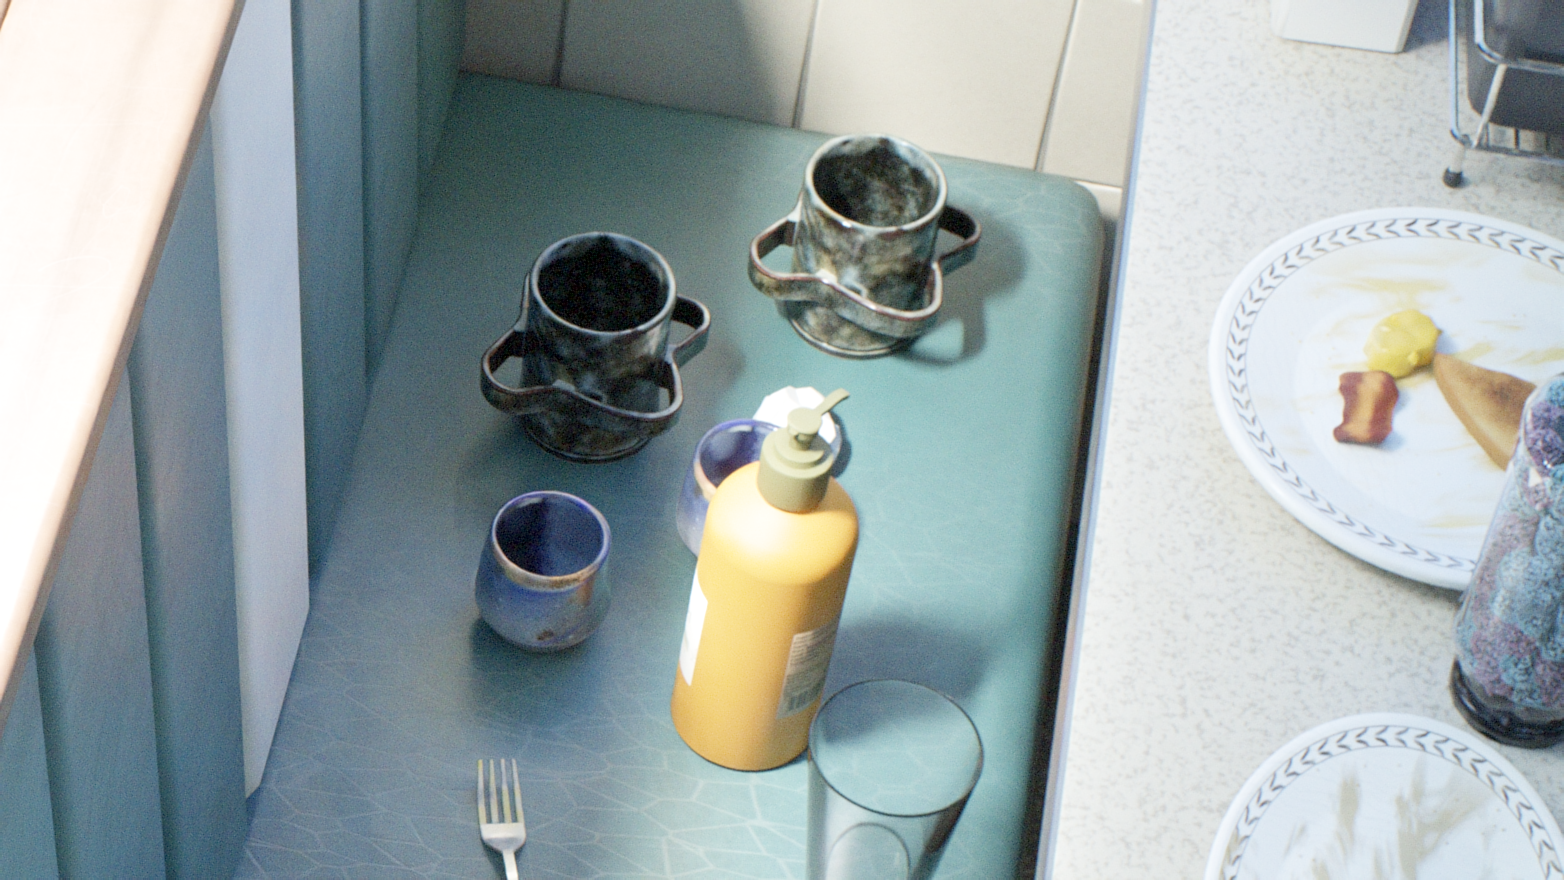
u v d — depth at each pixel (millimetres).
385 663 2352
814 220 2439
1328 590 2003
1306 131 2205
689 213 2577
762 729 2274
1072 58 2594
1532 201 2173
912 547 2406
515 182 2594
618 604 2379
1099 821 1916
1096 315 2748
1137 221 2161
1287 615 1993
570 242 2411
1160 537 2024
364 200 2358
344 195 2263
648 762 2307
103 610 1800
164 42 1802
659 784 2298
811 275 2454
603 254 2421
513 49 2702
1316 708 1957
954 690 2339
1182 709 1957
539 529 2360
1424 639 1984
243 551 2130
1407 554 1989
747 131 2624
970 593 2384
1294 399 2067
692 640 2263
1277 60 2240
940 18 2596
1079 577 2013
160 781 2018
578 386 2397
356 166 2288
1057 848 1906
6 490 1640
